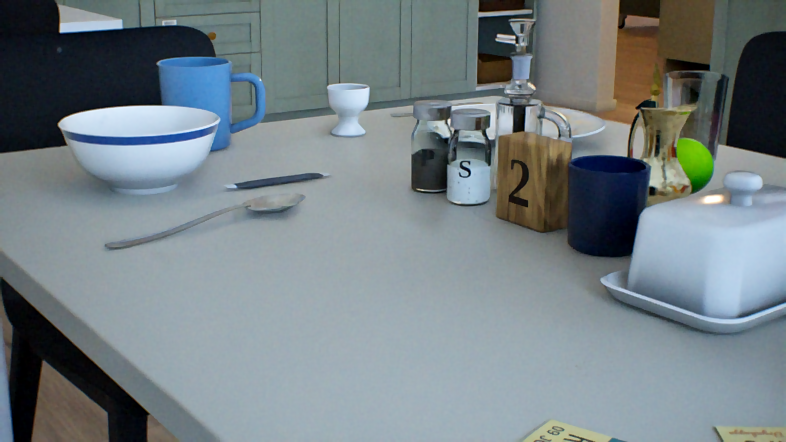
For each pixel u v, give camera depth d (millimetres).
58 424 2213
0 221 948
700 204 763
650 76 6771
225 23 4707
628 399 616
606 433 576
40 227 931
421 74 5359
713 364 664
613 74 5598
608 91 5605
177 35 1779
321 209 992
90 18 2590
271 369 652
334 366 657
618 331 714
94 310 743
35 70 1649
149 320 726
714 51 4316
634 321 731
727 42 4268
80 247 878
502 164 950
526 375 646
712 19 6502
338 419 589
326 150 1229
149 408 647
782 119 1760
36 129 1653
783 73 1759
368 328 716
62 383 2401
